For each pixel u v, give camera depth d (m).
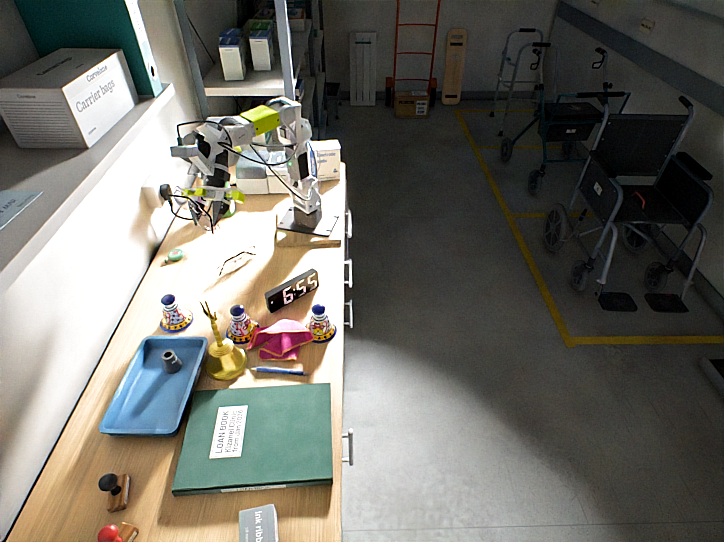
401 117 4.394
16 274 0.515
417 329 2.283
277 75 1.779
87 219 1.009
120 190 1.155
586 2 3.689
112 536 0.692
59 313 0.909
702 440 1.835
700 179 2.155
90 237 1.020
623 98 3.203
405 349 2.183
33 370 0.834
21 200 0.601
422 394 1.990
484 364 2.119
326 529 0.763
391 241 2.851
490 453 1.785
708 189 2.094
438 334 2.259
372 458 1.764
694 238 2.553
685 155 2.278
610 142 2.333
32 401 0.830
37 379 0.844
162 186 1.307
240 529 0.717
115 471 0.835
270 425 0.886
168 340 1.040
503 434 1.847
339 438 0.889
